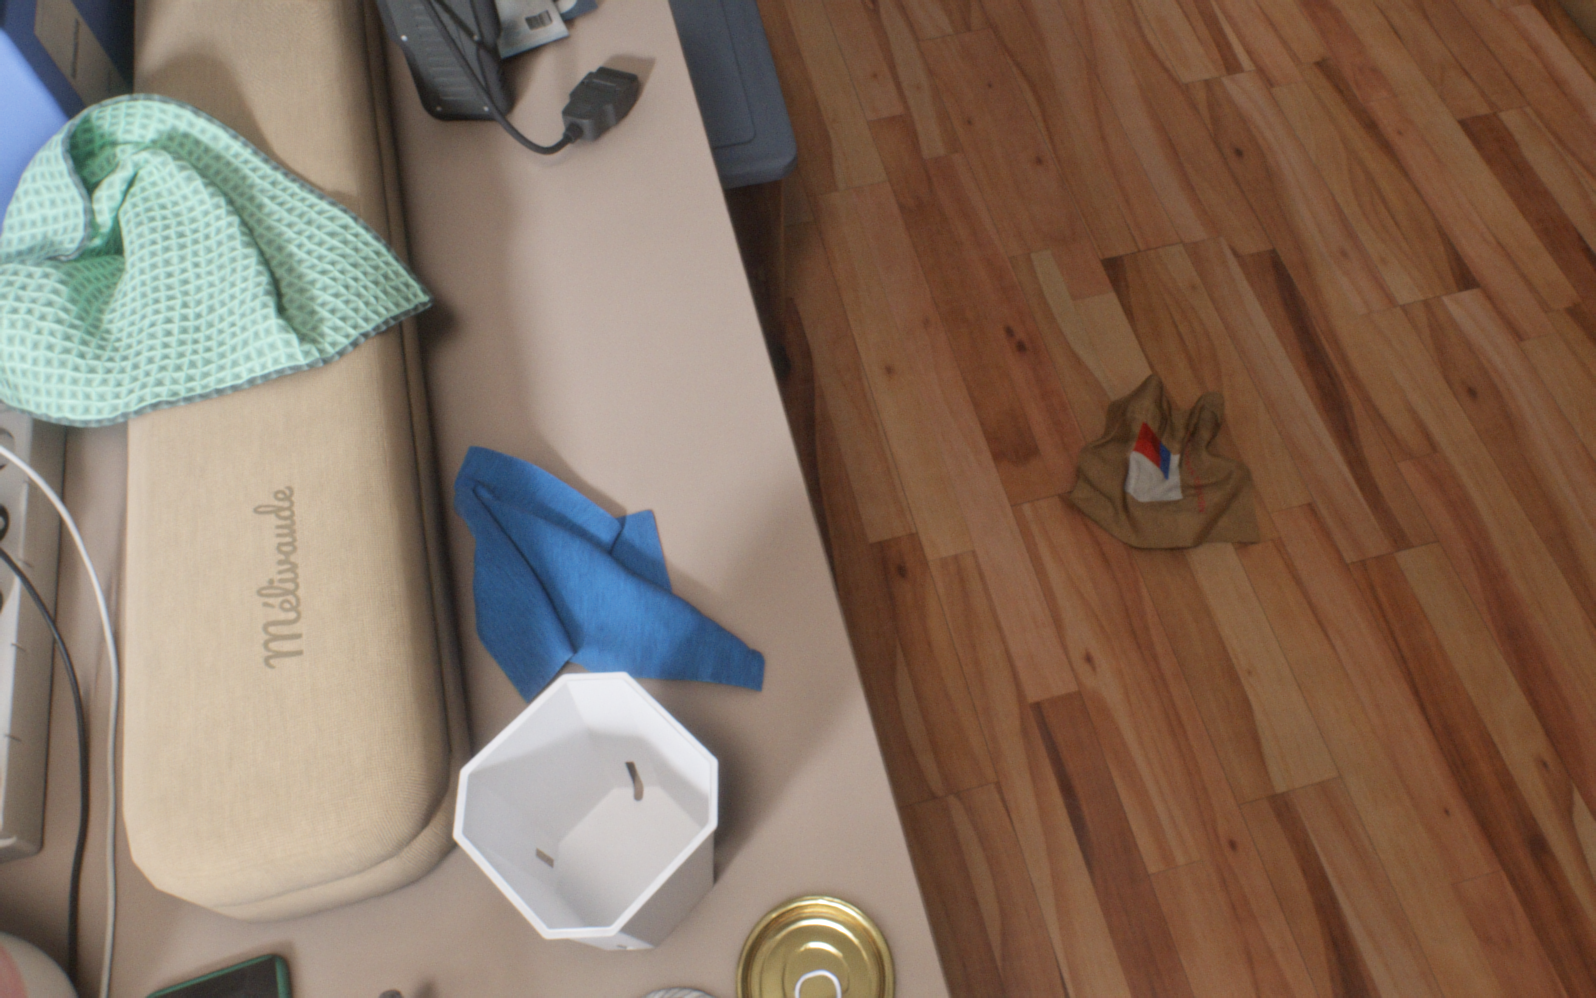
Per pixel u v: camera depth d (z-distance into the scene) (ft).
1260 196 6.071
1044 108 6.372
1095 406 5.467
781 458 2.553
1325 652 4.890
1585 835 4.534
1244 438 5.382
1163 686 4.823
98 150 2.492
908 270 5.849
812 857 2.153
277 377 2.253
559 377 2.655
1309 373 5.550
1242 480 5.140
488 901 2.119
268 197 2.457
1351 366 5.568
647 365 2.670
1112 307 5.737
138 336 2.303
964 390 5.511
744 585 2.411
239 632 2.006
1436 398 5.482
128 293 2.366
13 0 2.292
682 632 2.320
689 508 2.496
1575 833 4.537
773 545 2.454
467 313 2.741
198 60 2.662
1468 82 6.455
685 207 2.892
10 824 2.084
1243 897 4.429
